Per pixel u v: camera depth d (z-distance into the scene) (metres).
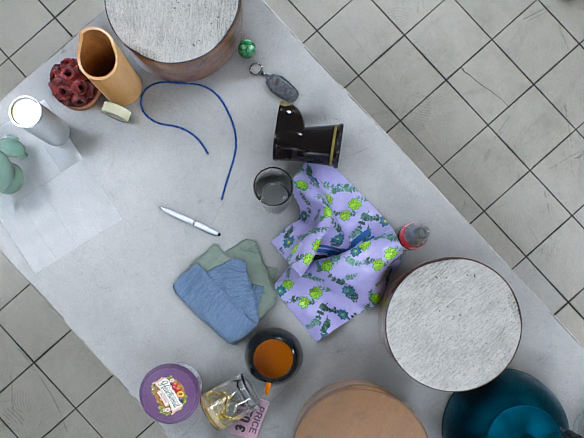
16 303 2.098
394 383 1.295
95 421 2.090
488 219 2.103
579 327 2.096
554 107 2.111
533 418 1.164
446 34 2.116
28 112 1.151
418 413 1.294
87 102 1.286
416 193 1.303
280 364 1.284
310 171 1.291
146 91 1.307
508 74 2.113
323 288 1.295
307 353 1.296
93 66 1.216
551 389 1.295
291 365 1.284
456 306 1.184
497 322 1.184
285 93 1.292
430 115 2.111
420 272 1.187
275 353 1.285
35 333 2.096
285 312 1.298
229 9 1.198
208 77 1.308
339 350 1.296
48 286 1.299
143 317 1.298
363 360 1.296
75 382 2.093
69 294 1.299
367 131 1.306
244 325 1.255
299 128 1.236
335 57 2.115
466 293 1.184
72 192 1.303
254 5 1.311
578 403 1.294
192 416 1.294
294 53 1.309
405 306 1.185
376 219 1.294
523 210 2.104
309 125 1.306
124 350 1.296
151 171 1.304
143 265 1.300
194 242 1.301
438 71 2.114
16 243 1.301
